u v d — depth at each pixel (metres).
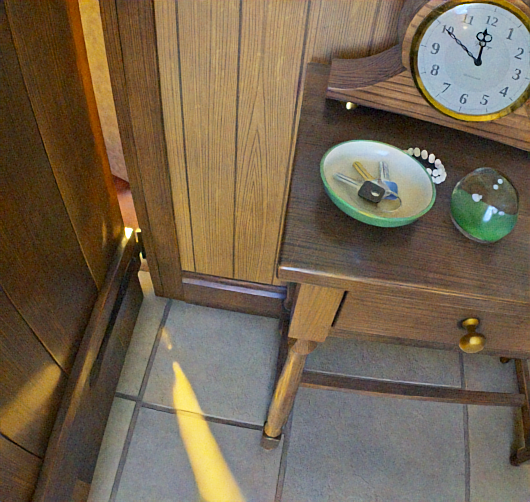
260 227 0.907
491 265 0.350
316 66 0.563
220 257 1.010
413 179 0.391
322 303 0.403
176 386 1.015
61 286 0.657
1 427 0.485
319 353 1.094
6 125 0.442
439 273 0.341
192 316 1.145
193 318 1.141
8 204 0.477
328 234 0.362
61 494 0.629
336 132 0.459
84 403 0.736
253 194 0.836
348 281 0.339
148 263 1.059
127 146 0.772
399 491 0.865
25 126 0.484
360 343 1.118
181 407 0.982
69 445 0.669
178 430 0.945
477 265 0.349
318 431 0.961
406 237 0.365
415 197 0.379
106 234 0.833
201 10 0.559
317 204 0.384
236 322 1.141
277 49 0.593
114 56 0.624
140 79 0.654
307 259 0.344
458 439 0.945
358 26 0.542
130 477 0.862
